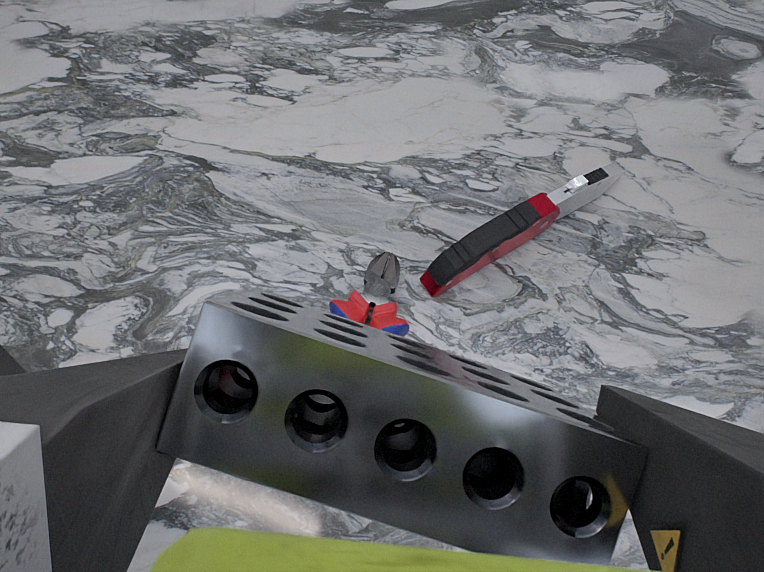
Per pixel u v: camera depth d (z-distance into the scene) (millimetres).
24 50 506
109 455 80
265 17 535
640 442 102
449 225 447
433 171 469
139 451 90
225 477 362
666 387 399
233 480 362
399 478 98
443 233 444
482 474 112
